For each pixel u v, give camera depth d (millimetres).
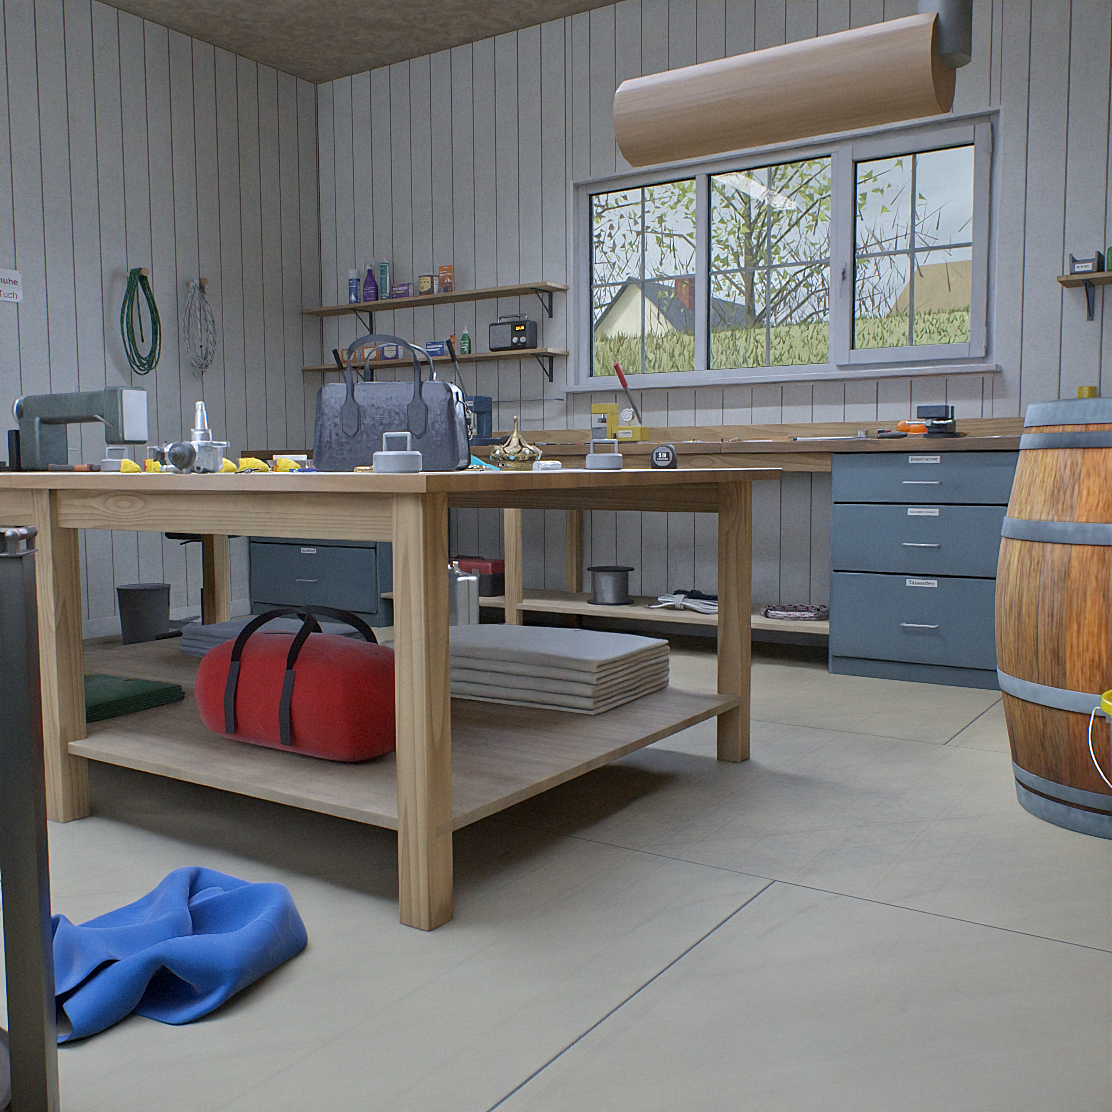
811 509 4928
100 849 2382
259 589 6049
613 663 2866
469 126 5812
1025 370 4397
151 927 1760
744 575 3006
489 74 5717
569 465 4923
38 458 4406
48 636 2529
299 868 2261
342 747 2274
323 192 6421
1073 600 2363
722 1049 1553
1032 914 2010
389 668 2329
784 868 2246
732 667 3023
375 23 5515
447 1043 1573
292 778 2250
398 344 2366
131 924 1910
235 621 3855
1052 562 2408
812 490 4918
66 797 2556
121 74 5343
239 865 2281
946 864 2261
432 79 5924
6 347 4923
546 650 2896
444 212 5943
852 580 4210
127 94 5374
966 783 2828
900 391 4674
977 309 4501
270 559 5984
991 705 3733
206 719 2505
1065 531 2383
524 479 2028
